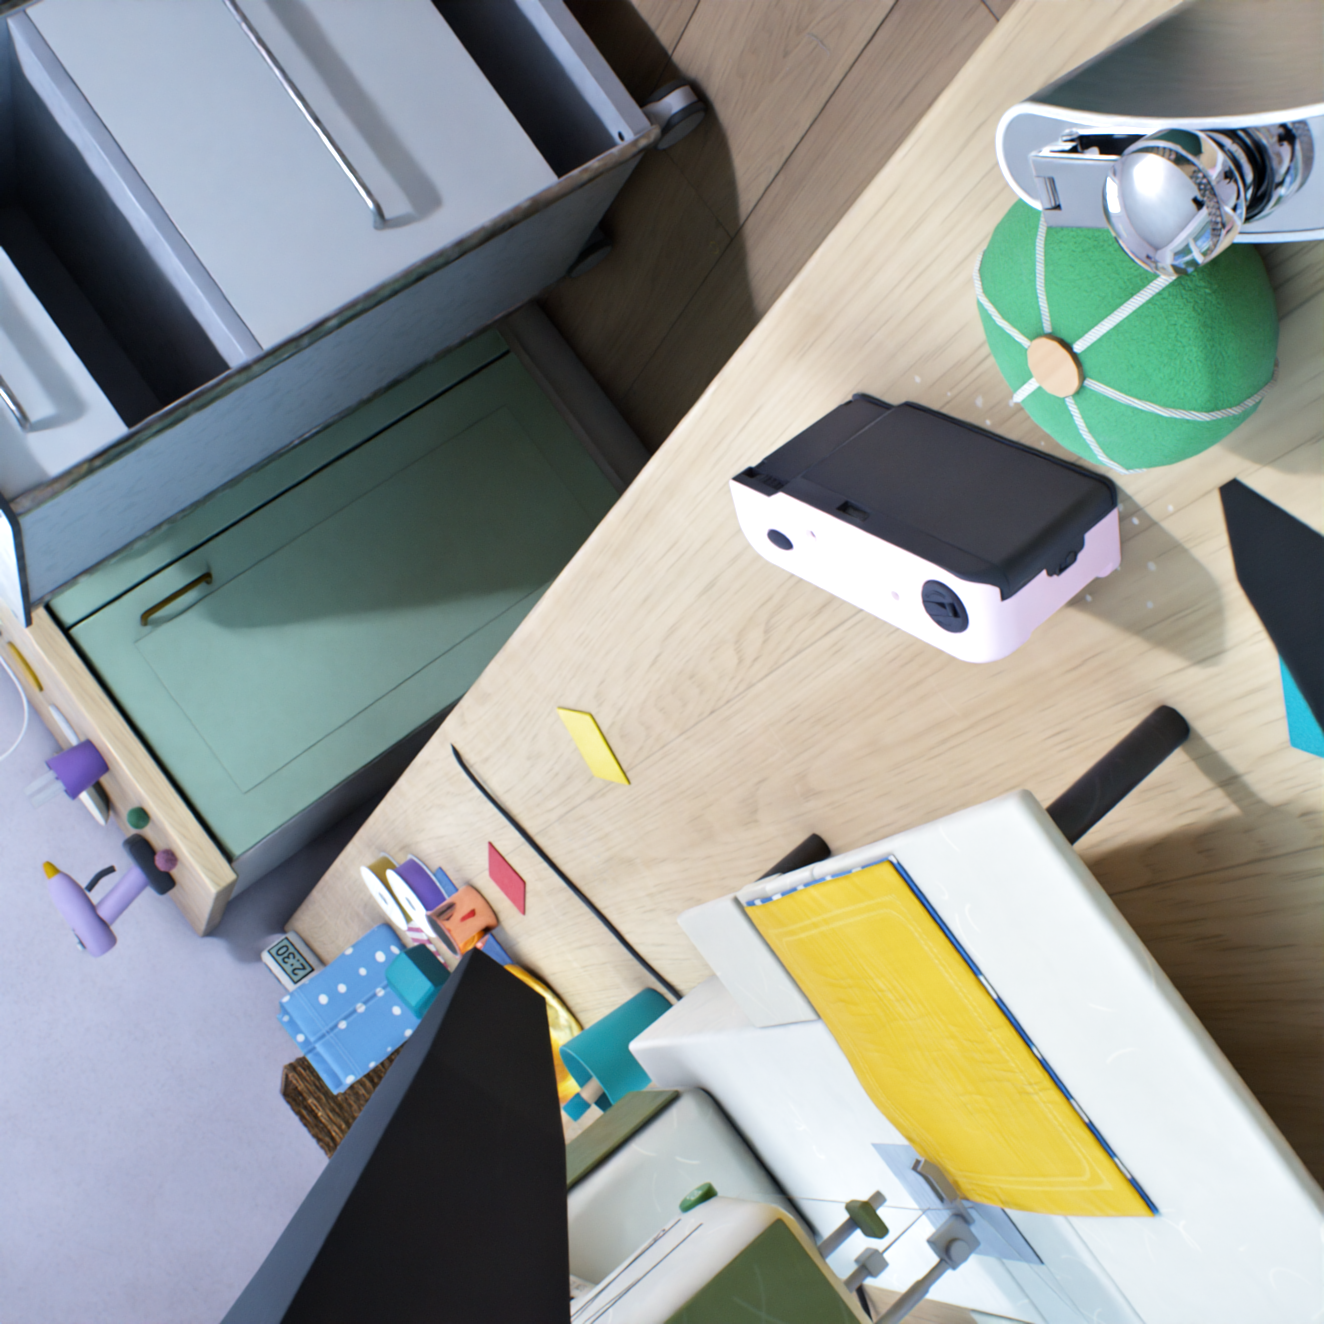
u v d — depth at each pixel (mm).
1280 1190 488
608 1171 878
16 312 1497
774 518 530
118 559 2054
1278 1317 536
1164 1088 509
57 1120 2399
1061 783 601
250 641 2078
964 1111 636
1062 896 491
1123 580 508
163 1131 2439
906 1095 673
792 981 715
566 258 2018
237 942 2536
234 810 2025
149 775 1993
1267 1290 531
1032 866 495
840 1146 790
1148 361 382
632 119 1747
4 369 1484
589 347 2351
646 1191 878
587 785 1018
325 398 1859
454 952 1411
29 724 2519
